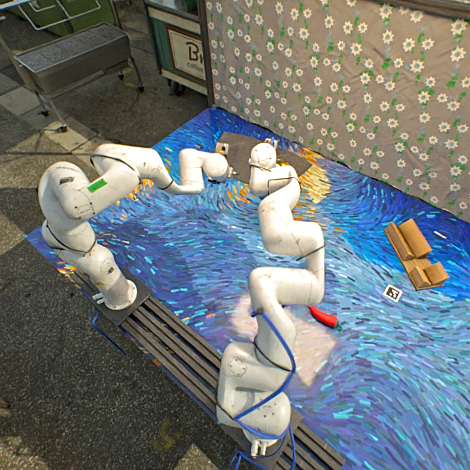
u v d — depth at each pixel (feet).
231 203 5.109
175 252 4.605
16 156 10.038
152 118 10.976
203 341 3.721
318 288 2.354
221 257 4.532
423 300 4.064
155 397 5.930
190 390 3.423
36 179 9.409
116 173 2.470
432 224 4.747
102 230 4.879
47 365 6.329
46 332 6.717
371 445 3.203
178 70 10.363
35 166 9.741
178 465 5.329
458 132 4.080
